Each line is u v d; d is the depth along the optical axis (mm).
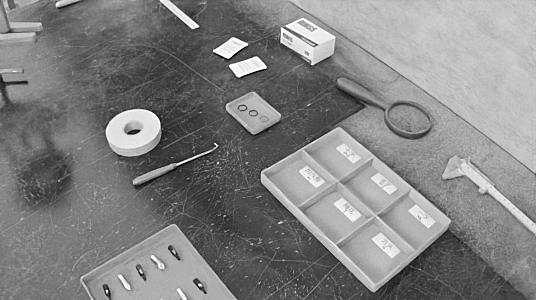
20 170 747
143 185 733
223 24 1028
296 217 697
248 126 805
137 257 646
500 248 664
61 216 690
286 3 1091
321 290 623
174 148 785
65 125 818
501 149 797
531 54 676
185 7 1076
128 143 766
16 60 949
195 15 1053
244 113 838
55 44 984
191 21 1035
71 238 665
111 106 851
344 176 725
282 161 742
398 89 894
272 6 1081
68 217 689
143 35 1001
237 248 664
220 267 644
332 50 953
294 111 848
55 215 691
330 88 891
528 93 713
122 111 843
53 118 830
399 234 679
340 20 1001
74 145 786
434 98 882
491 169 766
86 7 1085
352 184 739
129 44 979
